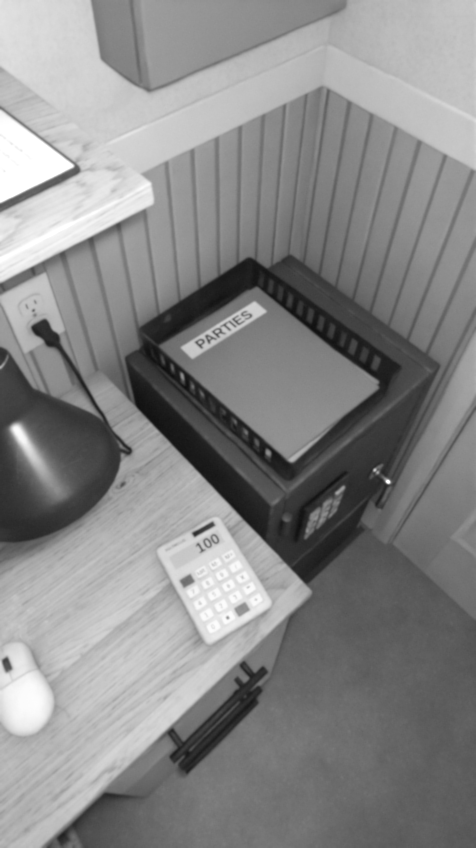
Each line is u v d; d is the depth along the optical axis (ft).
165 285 3.169
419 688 4.619
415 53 2.533
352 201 3.287
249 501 3.032
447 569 4.766
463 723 4.488
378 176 3.044
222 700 3.427
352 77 2.812
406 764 4.333
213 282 3.351
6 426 1.431
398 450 4.042
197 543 2.635
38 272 2.534
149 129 2.432
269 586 2.596
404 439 3.939
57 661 2.412
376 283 3.507
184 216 2.928
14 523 1.466
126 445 2.931
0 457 1.439
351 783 4.262
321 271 3.841
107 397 3.143
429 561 4.914
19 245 1.374
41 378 2.984
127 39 1.924
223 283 3.425
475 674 4.682
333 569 5.136
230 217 3.179
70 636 2.466
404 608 4.960
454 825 4.133
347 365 3.221
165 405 3.208
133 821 4.117
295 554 3.965
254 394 3.103
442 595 5.026
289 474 2.804
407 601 4.993
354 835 4.093
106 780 2.186
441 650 4.779
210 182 2.901
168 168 2.663
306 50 2.781
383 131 2.867
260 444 2.822
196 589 2.523
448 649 4.784
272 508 2.850
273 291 3.467
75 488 1.491
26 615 2.511
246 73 2.623
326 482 3.261
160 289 3.162
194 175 2.800
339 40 2.782
